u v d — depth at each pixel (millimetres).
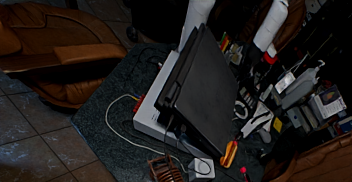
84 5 1213
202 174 443
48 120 908
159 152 485
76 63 523
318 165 1136
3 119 811
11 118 828
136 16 1177
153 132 448
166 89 330
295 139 1383
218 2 2280
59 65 496
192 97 347
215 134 417
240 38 1470
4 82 850
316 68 932
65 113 961
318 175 1180
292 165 1062
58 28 674
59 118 939
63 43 668
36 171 825
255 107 851
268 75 1014
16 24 596
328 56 1659
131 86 494
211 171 466
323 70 2135
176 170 393
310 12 1350
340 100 990
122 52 610
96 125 411
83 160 947
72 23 709
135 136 453
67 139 932
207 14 499
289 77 962
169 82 339
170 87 306
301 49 1526
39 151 852
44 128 889
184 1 1487
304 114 1128
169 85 338
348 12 2122
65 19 699
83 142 971
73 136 952
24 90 886
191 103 343
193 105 348
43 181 829
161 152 489
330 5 1450
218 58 467
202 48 397
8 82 859
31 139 848
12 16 591
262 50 504
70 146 931
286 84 988
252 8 1680
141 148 459
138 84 509
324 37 1317
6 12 574
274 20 434
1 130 797
